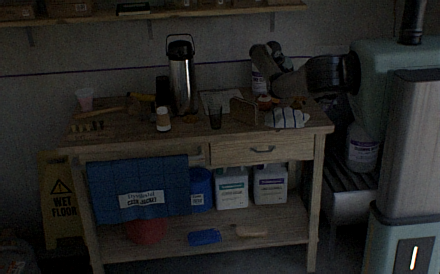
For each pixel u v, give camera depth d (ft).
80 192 6.702
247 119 6.625
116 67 7.665
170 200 6.576
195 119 6.810
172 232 7.922
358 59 4.246
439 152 4.057
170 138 6.388
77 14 6.628
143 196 6.485
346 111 8.518
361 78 4.224
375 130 4.331
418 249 4.492
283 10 6.843
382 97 4.175
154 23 7.405
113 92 7.859
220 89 7.894
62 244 8.842
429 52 4.052
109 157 6.520
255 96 7.663
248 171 8.913
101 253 7.501
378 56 4.011
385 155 4.228
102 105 7.529
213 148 6.641
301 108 7.048
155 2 7.257
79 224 8.609
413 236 4.415
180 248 7.547
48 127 8.015
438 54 4.052
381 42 4.323
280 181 8.312
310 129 6.570
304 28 7.732
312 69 4.299
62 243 8.868
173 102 6.968
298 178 9.125
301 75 4.496
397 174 4.130
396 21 7.863
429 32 7.484
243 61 7.827
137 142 6.347
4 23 6.470
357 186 7.617
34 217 8.829
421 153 4.040
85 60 7.551
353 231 8.913
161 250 7.519
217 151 6.672
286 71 6.655
